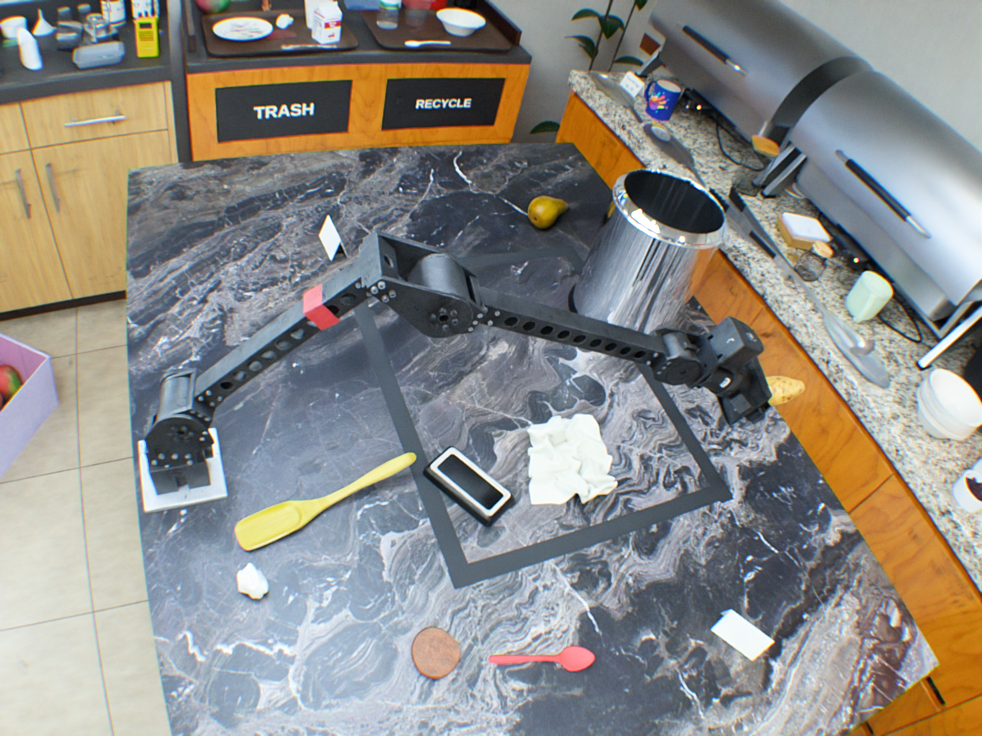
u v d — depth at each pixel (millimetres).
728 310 1615
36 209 1698
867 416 1261
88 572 1554
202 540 905
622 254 1203
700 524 1106
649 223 1135
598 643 932
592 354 1321
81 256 1893
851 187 1397
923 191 1256
